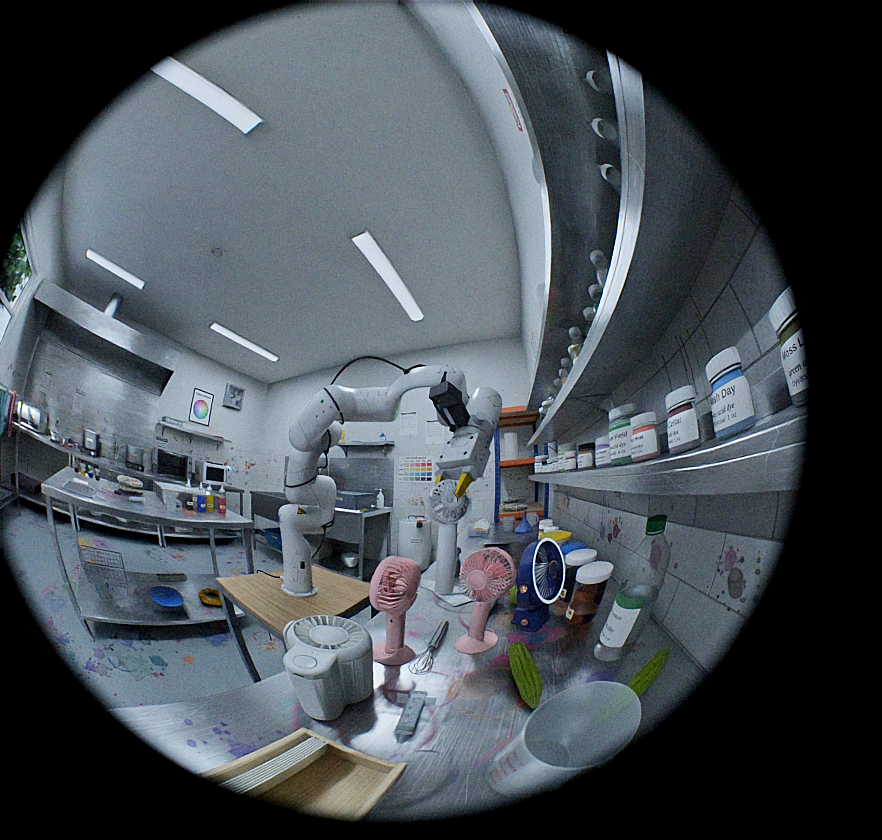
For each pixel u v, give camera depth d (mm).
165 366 1902
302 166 823
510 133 352
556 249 363
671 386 206
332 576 790
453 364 2932
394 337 2907
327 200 1140
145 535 1478
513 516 1639
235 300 2035
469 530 1413
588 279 411
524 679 111
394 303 2290
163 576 776
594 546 536
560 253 369
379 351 3249
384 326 2685
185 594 780
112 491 553
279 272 1777
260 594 508
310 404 568
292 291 2049
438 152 766
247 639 777
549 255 373
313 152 730
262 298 2086
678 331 153
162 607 473
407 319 2546
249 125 334
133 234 616
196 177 551
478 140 614
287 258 1632
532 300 1463
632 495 354
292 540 627
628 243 100
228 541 2732
